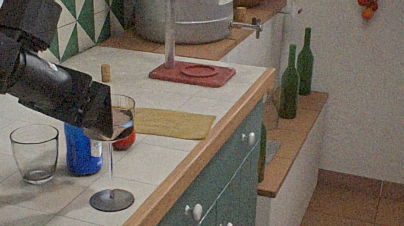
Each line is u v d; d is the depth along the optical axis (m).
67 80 0.812
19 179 1.058
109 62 1.712
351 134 2.741
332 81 2.683
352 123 2.720
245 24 1.938
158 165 1.119
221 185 1.453
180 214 1.201
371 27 2.536
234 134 1.493
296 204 2.358
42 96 0.783
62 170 1.093
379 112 2.657
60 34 1.689
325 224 2.560
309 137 2.407
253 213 1.846
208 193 1.361
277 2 2.554
